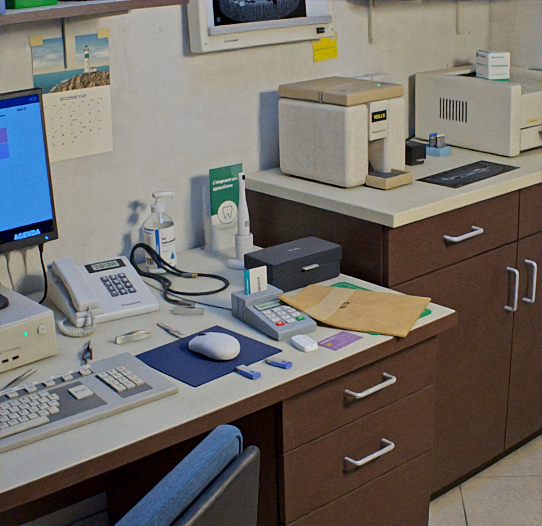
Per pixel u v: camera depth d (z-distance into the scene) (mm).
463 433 2650
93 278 2182
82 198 2307
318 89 2430
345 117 2373
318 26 2581
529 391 2837
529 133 2759
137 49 2315
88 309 2066
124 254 2423
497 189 2472
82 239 2332
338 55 2756
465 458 2687
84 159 2287
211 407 1706
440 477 2625
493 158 2734
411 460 2186
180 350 1933
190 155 2492
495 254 2561
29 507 2266
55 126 2213
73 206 2296
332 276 2303
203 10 2331
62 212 2279
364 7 2782
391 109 2468
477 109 2772
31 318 1865
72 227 2306
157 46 2351
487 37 3187
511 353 2723
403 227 2288
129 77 2319
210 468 1083
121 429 1633
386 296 2172
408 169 2625
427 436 2205
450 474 2655
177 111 2435
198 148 2504
